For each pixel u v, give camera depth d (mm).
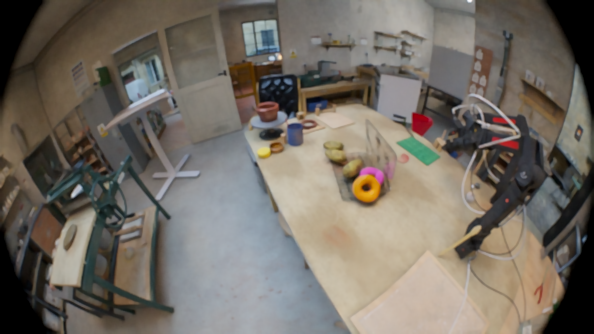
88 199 506
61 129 1035
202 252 1208
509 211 188
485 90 1039
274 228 1390
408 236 463
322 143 929
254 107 3634
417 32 3206
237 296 935
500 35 503
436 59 2099
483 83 1021
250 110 3604
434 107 3395
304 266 1111
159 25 1367
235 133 2803
